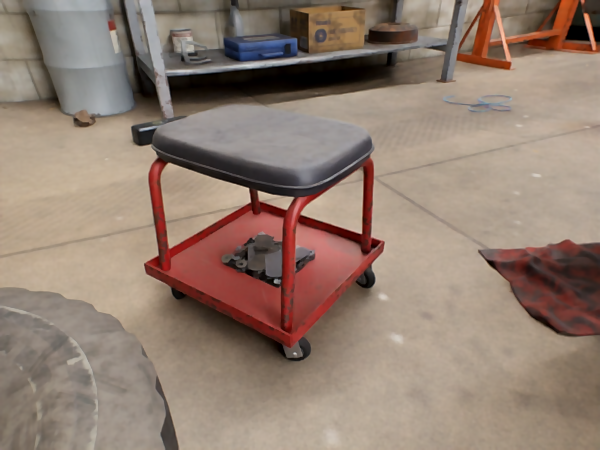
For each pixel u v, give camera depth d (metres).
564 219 1.252
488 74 2.807
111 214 1.340
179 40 2.404
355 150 0.725
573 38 3.594
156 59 1.978
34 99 2.456
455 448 0.678
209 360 0.830
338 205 1.360
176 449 0.546
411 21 3.154
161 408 0.497
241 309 0.817
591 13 0.892
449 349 0.842
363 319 0.915
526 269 1.023
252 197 1.097
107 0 2.111
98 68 2.128
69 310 0.624
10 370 0.545
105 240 1.211
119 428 0.462
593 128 1.873
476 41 3.068
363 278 0.974
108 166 1.667
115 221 1.302
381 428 0.704
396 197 1.397
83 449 0.440
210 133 0.783
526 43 3.629
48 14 1.988
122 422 0.468
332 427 0.706
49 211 1.363
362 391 0.763
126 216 1.327
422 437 0.692
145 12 1.883
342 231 1.022
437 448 0.677
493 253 1.113
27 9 2.023
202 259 0.963
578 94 2.311
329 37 2.459
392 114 2.174
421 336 0.871
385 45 2.599
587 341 0.862
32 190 1.492
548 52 3.266
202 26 2.611
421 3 3.122
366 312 0.933
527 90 2.436
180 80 2.697
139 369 0.536
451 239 1.175
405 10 3.096
